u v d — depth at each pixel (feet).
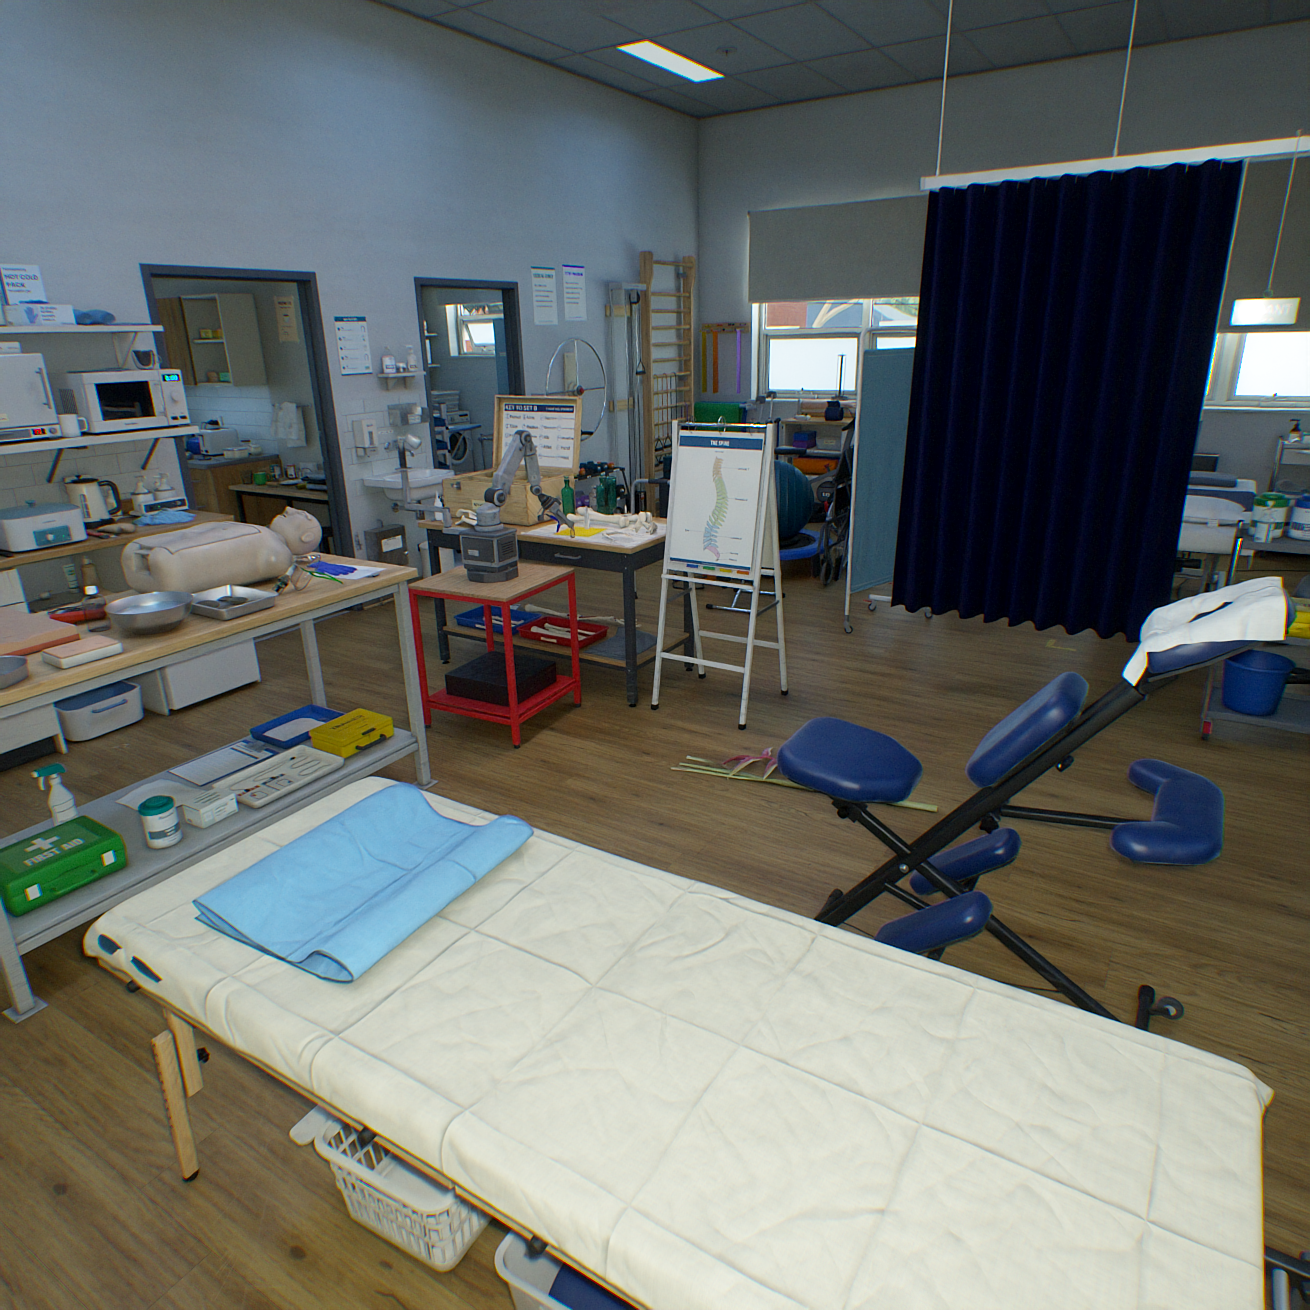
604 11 18.367
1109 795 11.213
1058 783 11.536
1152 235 11.113
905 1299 3.227
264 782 10.477
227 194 15.656
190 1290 5.621
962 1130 3.891
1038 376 11.944
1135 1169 3.698
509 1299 5.522
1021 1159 3.749
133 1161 6.519
